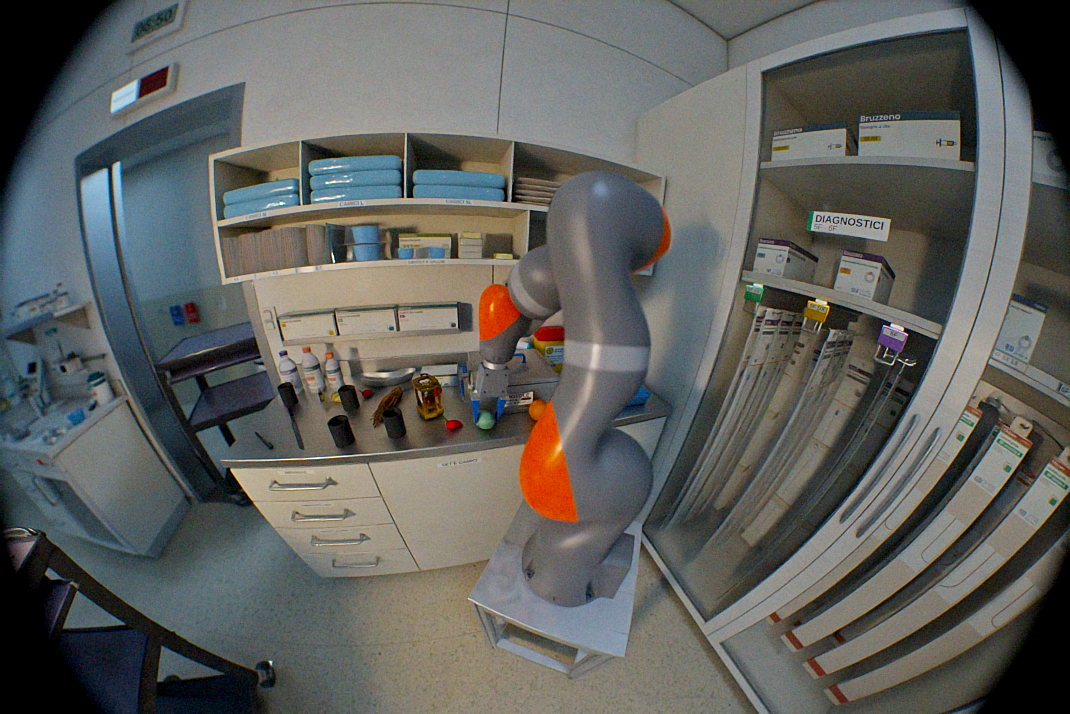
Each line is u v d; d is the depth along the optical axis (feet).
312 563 2.519
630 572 1.838
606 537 1.402
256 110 1.562
